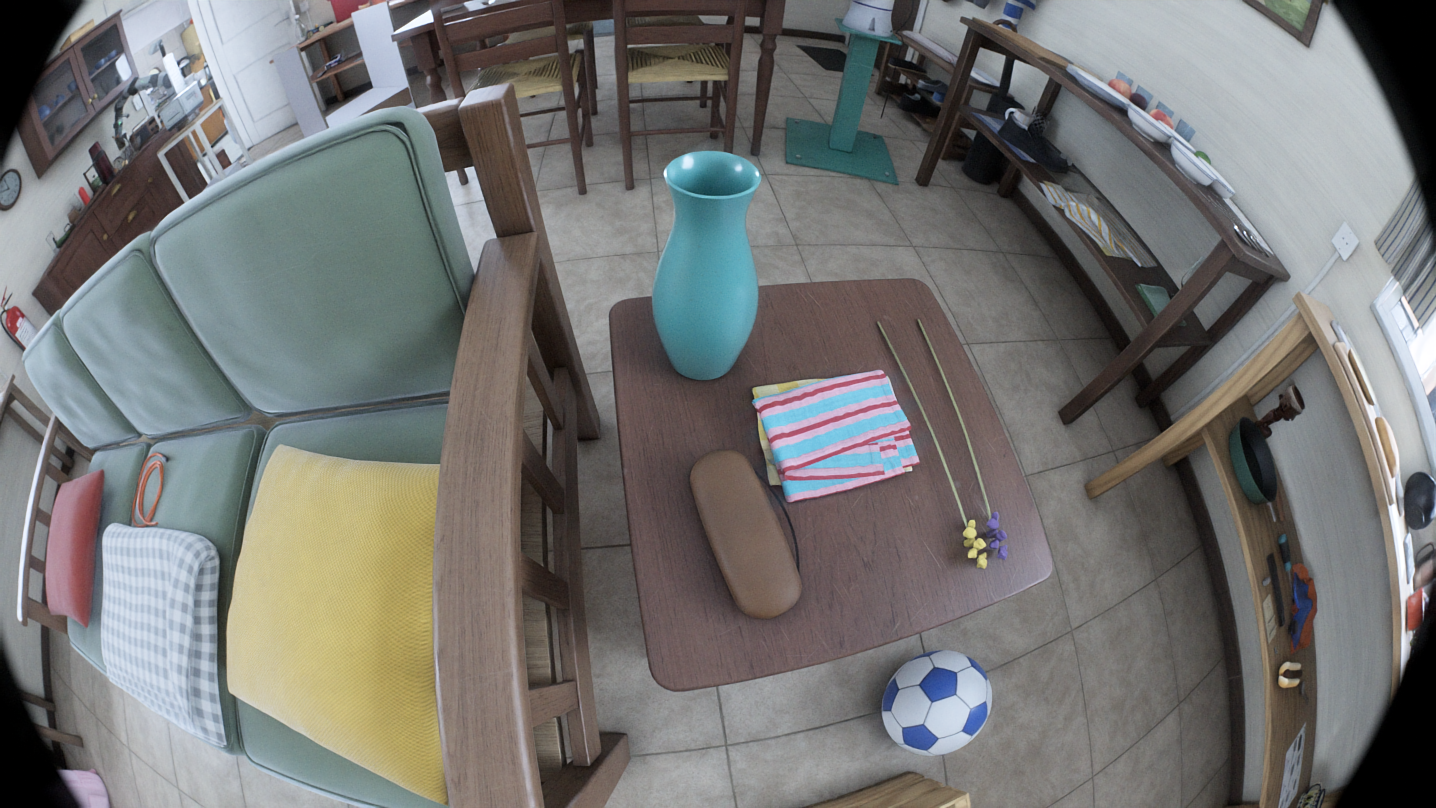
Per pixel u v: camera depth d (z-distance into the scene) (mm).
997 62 1572
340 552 383
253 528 389
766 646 364
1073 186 1167
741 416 479
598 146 1774
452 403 413
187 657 291
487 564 338
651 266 1376
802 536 416
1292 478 561
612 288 1323
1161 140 635
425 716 332
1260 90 379
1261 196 551
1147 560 921
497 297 484
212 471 517
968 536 398
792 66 2491
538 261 537
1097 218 990
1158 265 1002
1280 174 444
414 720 323
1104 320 1400
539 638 578
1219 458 610
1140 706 696
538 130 1875
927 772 697
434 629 306
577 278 1341
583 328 1242
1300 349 498
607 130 1858
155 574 353
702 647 362
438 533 348
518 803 239
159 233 277
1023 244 1611
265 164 298
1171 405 1105
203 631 348
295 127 2380
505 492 372
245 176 294
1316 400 470
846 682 813
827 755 732
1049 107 1335
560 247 1415
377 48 1717
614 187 1600
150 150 1002
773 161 1746
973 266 1487
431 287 472
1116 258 965
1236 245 468
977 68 1727
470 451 388
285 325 426
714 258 355
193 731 251
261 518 395
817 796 684
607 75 2280
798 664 356
